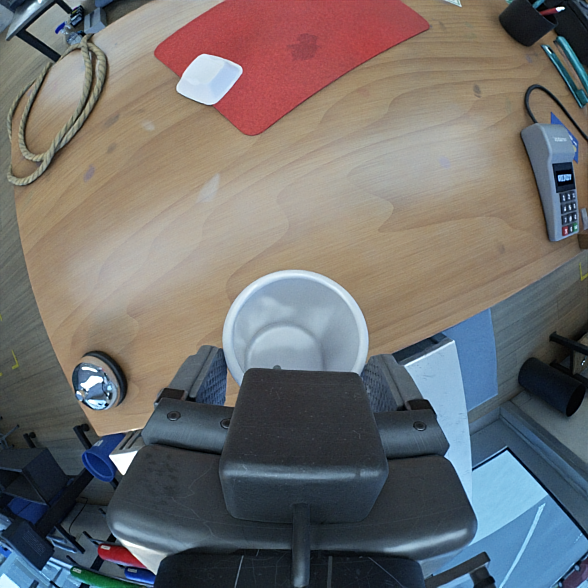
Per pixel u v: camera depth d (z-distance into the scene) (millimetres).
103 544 827
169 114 289
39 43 649
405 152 290
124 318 326
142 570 854
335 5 255
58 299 326
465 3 236
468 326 1324
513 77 259
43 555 565
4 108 1167
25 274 1354
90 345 334
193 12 262
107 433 355
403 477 60
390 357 135
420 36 260
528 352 1341
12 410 1534
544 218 292
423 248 306
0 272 1359
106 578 601
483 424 1410
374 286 313
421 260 308
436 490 54
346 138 290
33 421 1528
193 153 297
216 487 58
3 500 880
